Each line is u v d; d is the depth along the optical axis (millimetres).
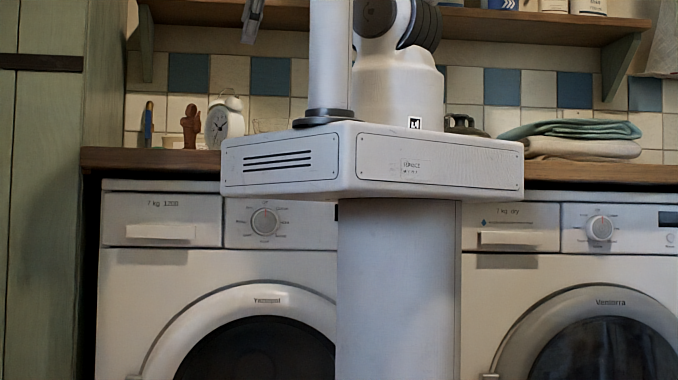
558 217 1618
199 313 1465
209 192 1528
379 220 1079
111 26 1806
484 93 2214
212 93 2108
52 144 1469
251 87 2121
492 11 1994
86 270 1561
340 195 1048
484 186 1073
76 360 1473
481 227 1593
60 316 1451
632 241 1637
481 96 2211
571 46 2269
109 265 1490
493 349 1584
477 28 2090
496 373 1558
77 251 1478
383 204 1079
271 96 2130
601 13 2143
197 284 1510
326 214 1550
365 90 1124
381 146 966
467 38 2196
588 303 1569
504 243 1570
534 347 1547
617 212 1636
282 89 2132
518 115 2222
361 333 1080
